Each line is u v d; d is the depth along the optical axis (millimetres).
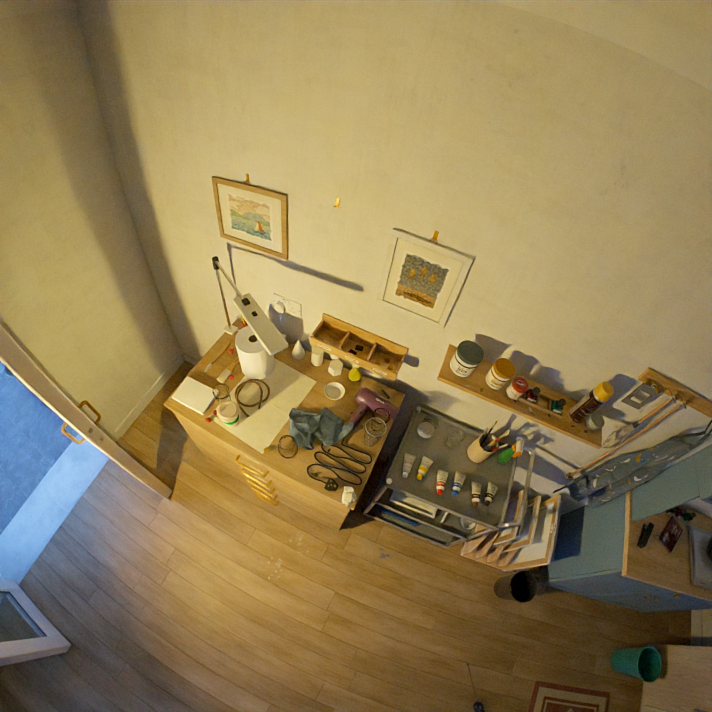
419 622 1633
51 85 850
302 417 1452
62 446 1953
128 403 2084
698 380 862
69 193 1158
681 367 870
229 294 1671
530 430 1438
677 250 667
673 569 1108
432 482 1416
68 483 1806
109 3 727
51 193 1077
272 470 1379
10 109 762
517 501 1786
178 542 1750
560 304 959
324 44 695
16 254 1033
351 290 1308
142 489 1904
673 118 486
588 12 428
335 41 681
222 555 1753
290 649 1475
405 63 669
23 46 685
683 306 749
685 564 1119
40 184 1012
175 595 1555
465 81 649
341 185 1000
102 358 1735
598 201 702
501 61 582
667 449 1048
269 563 1768
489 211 866
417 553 1897
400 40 630
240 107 913
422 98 719
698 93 427
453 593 1750
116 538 1680
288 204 1132
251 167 1073
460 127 736
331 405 1519
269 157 1018
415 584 1776
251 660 1406
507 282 996
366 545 1904
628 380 1014
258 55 767
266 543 1840
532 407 1148
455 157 799
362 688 1374
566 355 1077
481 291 1063
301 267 1330
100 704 1082
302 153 966
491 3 499
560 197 746
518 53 554
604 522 1450
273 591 1670
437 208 928
